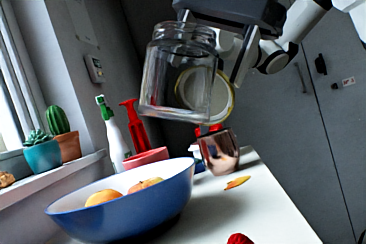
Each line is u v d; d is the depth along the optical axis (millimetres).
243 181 620
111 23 1676
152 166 645
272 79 1503
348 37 1424
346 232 1542
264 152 1555
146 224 444
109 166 1087
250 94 1529
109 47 1509
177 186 456
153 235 491
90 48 1248
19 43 964
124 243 479
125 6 2057
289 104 1505
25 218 612
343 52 1436
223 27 378
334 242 1558
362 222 1523
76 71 1051
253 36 331
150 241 471
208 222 472
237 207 496
